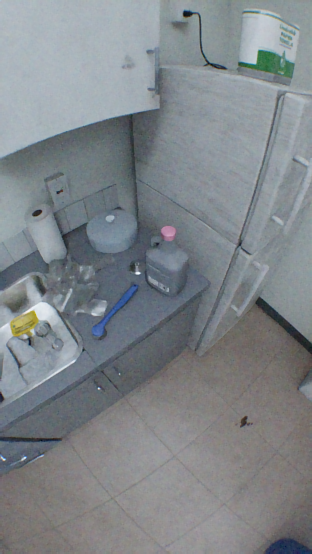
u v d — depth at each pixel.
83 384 0.756
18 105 0.346
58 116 0.422
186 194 0.798
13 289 0.867
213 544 0.735
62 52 0.315
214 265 0.888
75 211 0.997
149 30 0.366
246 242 0.689
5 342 0.880
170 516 0.897
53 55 0.309
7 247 0.865
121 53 0.386
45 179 0.794
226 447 1.173
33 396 0.602
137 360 0.965
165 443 1.215
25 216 0.768
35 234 0.789
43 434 0.881
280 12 0.475
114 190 1.065
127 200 1.173
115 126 0.840
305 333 1.491
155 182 0.904
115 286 0.854
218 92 0.458
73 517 0.865
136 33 0.360
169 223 0.988
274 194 0.520
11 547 0.611
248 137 0.481
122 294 0.832
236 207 0.648
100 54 0.363
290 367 1.471
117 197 1.106
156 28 0.369
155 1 0.303
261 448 1.138
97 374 0.775
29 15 0.211
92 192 1.000
